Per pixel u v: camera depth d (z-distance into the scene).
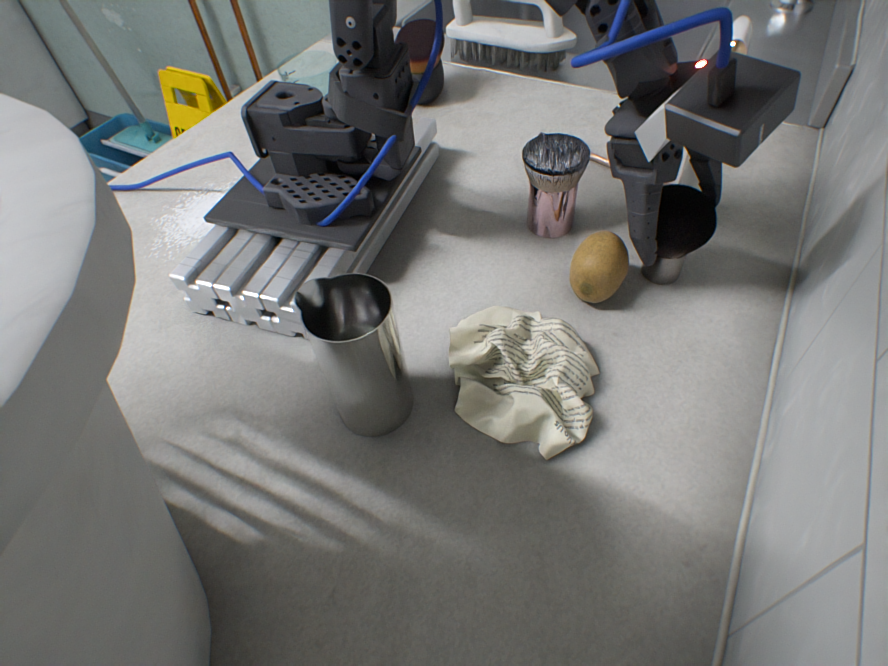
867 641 0.143
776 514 0.253
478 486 0.319
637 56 0.294
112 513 0.150
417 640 0.270
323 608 0.282
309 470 0.333
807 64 0.619
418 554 0.296
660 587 0.278
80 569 0.135
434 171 0.530
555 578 0.284
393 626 0.274
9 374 0.082
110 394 0.169
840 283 0.286
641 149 0.330
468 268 0.439
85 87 2.298
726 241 0.440
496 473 0.324
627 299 0.406
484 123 0.581
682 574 0.281
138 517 0.172
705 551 0.288
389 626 0.274
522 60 0.643
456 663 0.262
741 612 0.252
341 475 0.329
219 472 0.336
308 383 0.375
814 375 0.273
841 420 0.216
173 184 0.544
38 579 0.120
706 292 0.406
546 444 0.319
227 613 0.283
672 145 0.325
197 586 0.260
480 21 0.667
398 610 0.279
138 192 0.539
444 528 0.305
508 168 0.525
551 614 0.273
